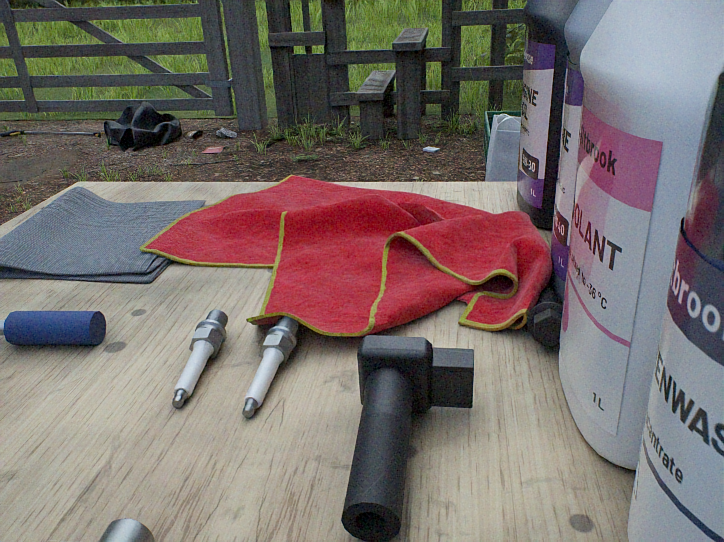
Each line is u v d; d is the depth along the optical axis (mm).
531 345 374
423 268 448
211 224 560
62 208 583
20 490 288
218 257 507
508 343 377
